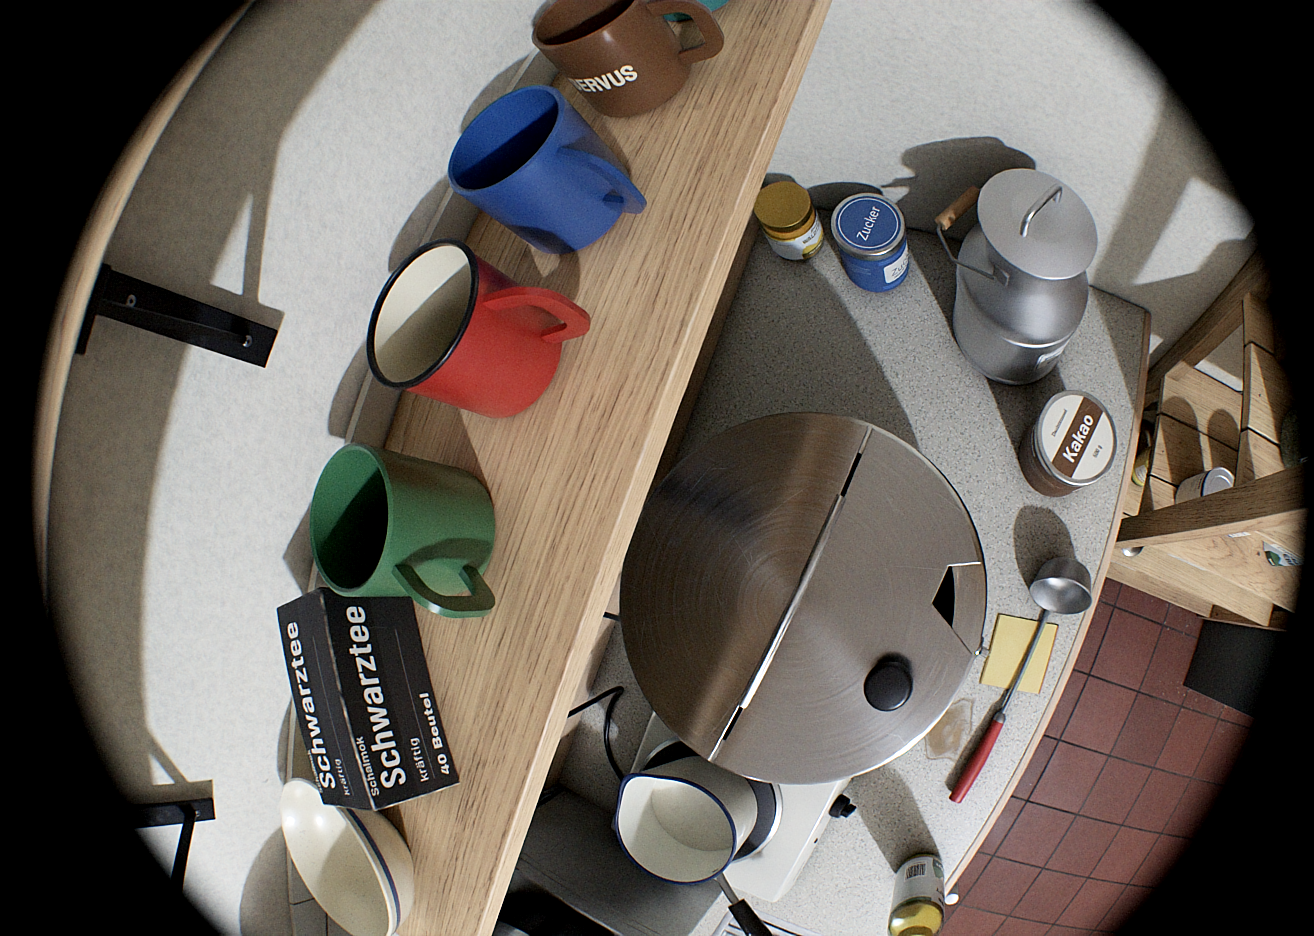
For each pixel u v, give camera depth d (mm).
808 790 625
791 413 469
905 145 551
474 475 354
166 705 261
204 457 273
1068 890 1082
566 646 313
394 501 266
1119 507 570
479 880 317
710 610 467
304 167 266
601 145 303
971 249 512
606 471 317
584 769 808
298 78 227
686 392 784
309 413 341
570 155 264
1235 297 373
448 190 371
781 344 782
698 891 637
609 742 799
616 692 796
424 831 340
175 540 263
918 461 418
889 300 730
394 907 275
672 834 664
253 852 337
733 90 323
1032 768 1247
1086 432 500
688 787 667
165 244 202
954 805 598
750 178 313
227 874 304
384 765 283
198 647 288
